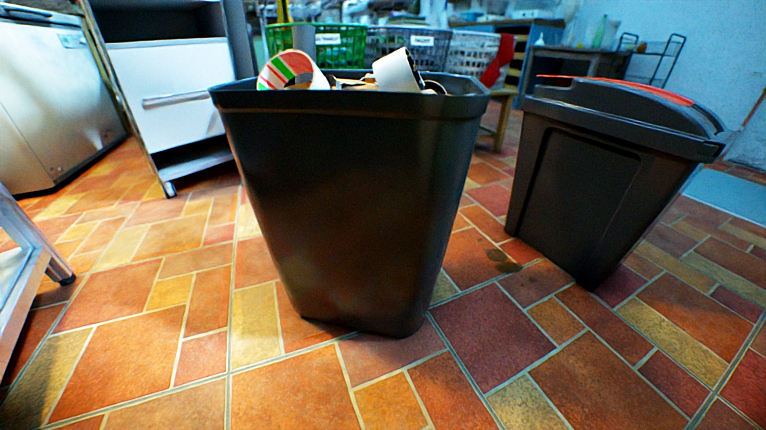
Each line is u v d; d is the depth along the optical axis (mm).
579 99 543
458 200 357
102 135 1485
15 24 955
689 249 776
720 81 1531
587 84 519
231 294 641
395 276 425
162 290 636
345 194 353
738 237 832
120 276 668
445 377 477
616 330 542
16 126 920
